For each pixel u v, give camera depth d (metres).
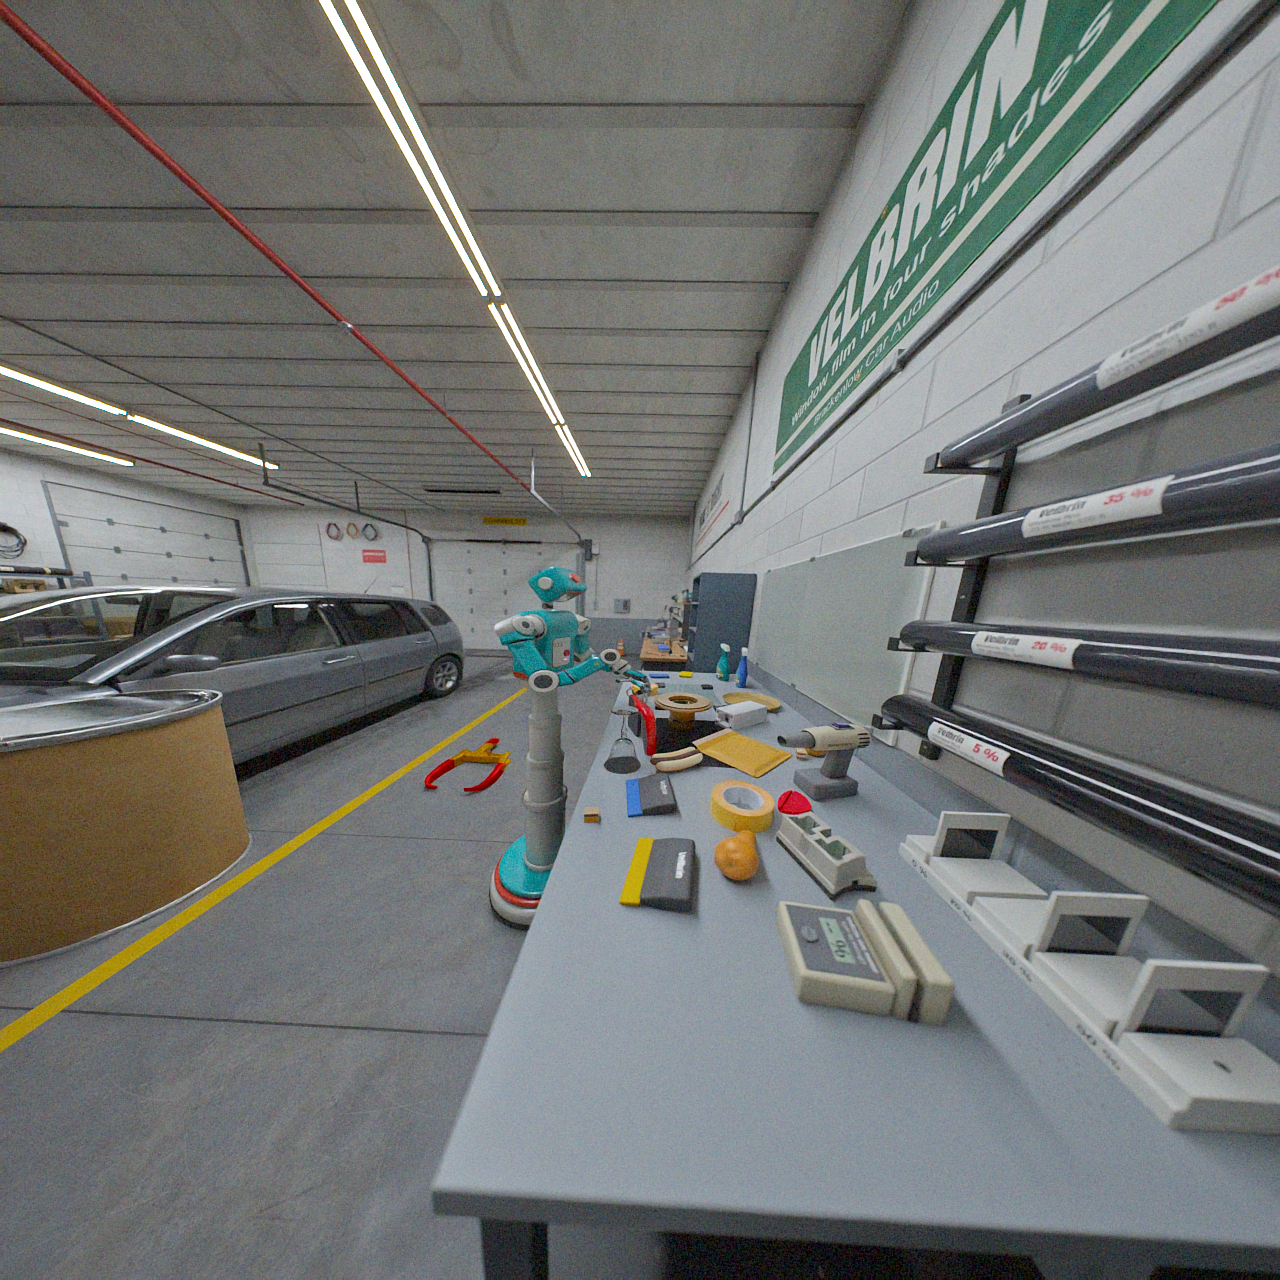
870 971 0.343
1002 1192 0.236
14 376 2.556
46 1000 0.854
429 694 3.349
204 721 1.181
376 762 2.117
